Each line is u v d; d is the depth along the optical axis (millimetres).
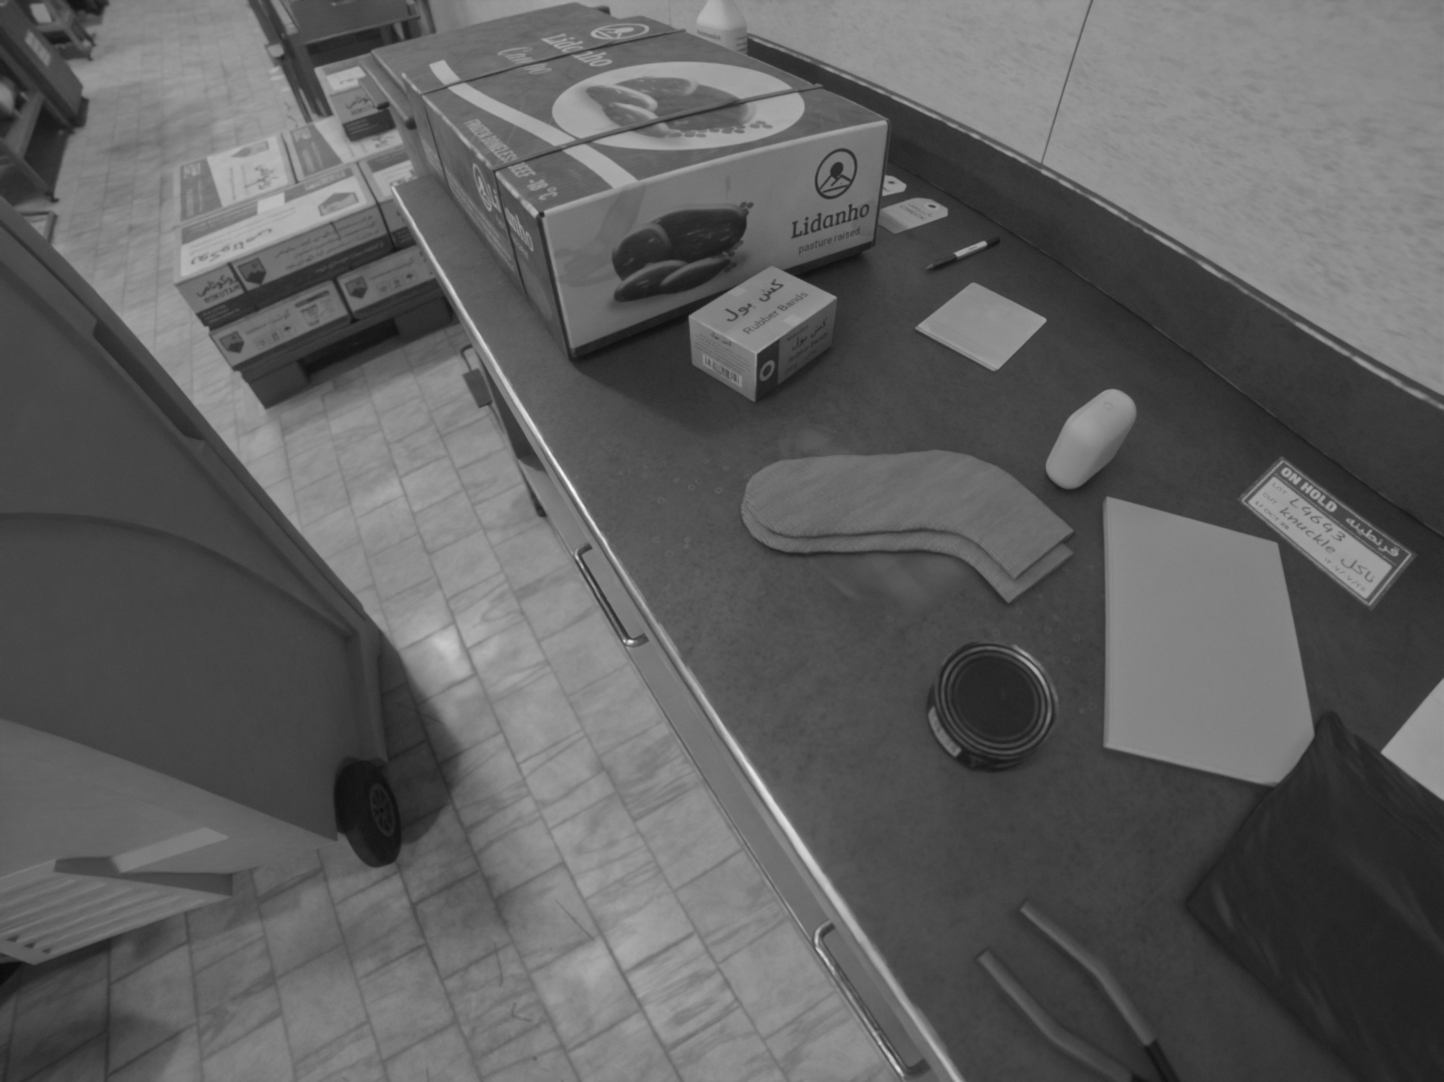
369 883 1145
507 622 1469
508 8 2008
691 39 827
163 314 2306
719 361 623
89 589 621
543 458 613
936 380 642
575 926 1111
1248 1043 322
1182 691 439
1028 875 385
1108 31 592
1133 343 682
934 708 428
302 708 1034
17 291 607
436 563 1564
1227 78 527
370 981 1045
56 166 3316
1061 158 716
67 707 553
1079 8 604
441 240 834
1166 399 629
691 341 634
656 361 665
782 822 413
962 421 609
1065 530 520
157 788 670
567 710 1350
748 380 610
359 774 1099
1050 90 680
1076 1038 320
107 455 679
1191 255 618
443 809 1231
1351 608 483
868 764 432
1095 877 381
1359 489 558
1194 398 631
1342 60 461
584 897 1140
